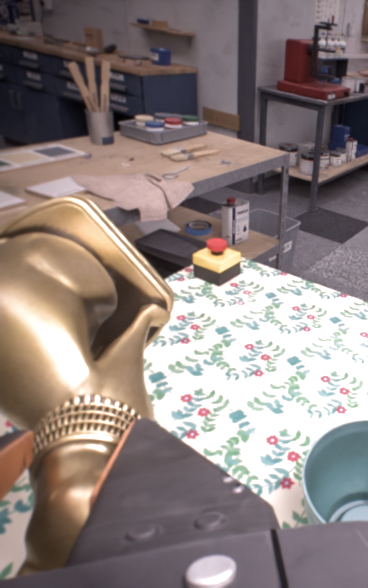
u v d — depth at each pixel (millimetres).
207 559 59
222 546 63
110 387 178
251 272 1055
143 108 3438
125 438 138
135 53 3928
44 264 205
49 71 3642
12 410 174
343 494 580
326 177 3902
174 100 3622
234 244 2054
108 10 3877
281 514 567
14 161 1446
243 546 63
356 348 868
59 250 218
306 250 3230
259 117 3796
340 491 579
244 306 936
